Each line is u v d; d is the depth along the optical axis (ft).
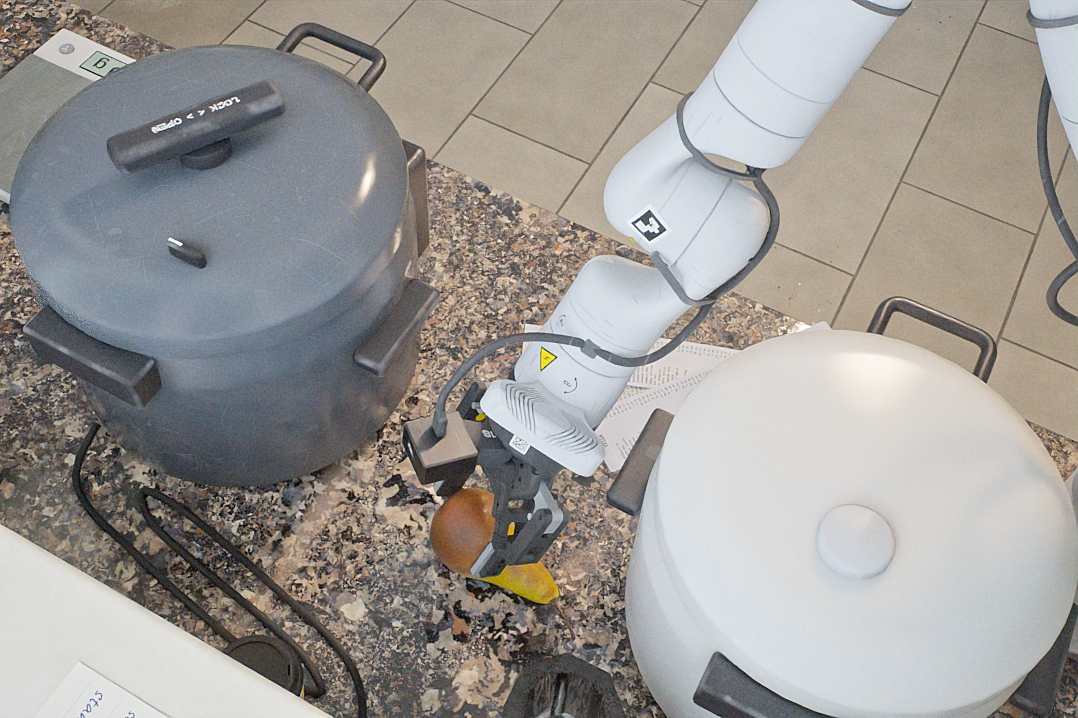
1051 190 2.433
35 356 3.450
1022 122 8.556
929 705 2.257
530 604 3.083
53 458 3.262
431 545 3.165
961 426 2.528
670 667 2.653
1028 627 2.308
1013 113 8.606
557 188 7.972
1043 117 2.362
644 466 2.807
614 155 8.174
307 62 3.014
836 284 7.609
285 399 2.853
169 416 2.855
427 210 3.476
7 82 3.997
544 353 2.606
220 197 2.708
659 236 2.371
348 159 2.804
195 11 8.823
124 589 3.054
